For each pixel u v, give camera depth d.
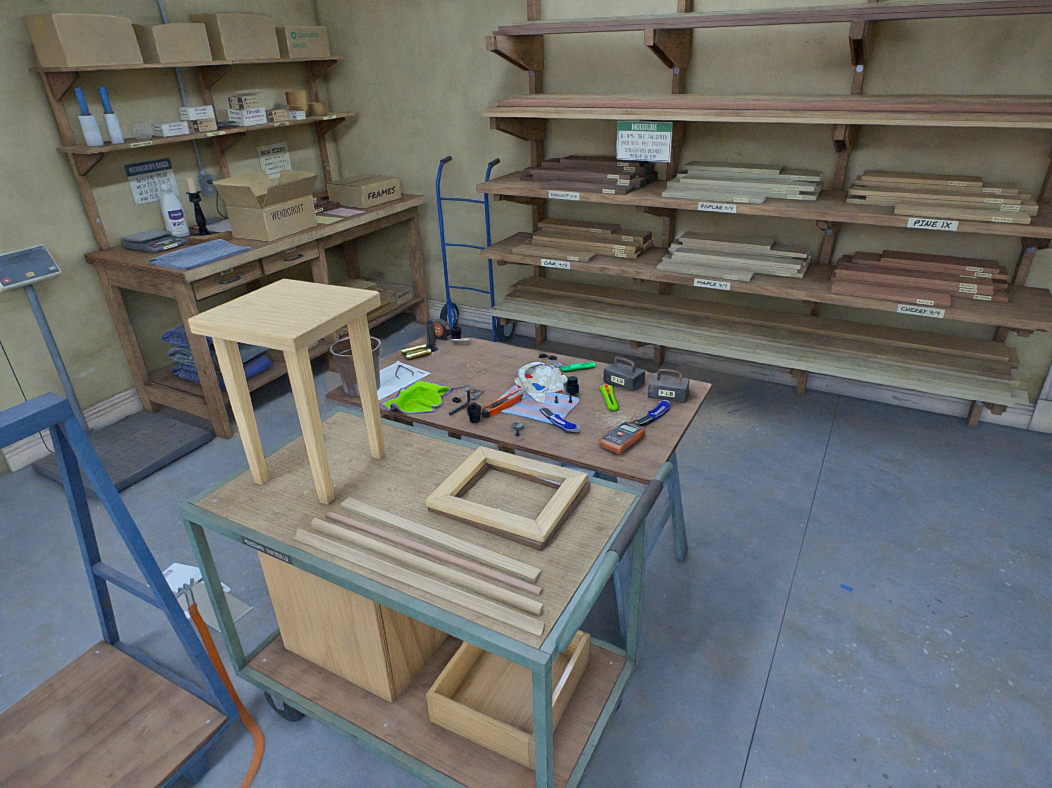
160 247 3.242
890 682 1.998
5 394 3.097
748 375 3.815
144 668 1.995
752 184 3.025
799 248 3.249
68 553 2.634
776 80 3.144
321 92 4.381
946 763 1.772
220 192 3.330
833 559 2.474
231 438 3.387
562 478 1.591
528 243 3.726
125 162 3.366
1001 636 2.137
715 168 3.197
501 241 3.845
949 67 2.816
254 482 1.667
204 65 3.535
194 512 1.571
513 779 1.546
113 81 3.240
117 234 3.402
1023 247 2.841
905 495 2.804
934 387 2.842
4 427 1.437
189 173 3.681
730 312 3.468
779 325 3.313
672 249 3.475
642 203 3.123
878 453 3.090
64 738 1.797
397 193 4.217
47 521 2.821
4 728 1.830
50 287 3.175
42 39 2.809
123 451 3.189
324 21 4.211
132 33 2.990
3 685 2.085
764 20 2.704
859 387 3.540
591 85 3.572
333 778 1.786
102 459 3.131
